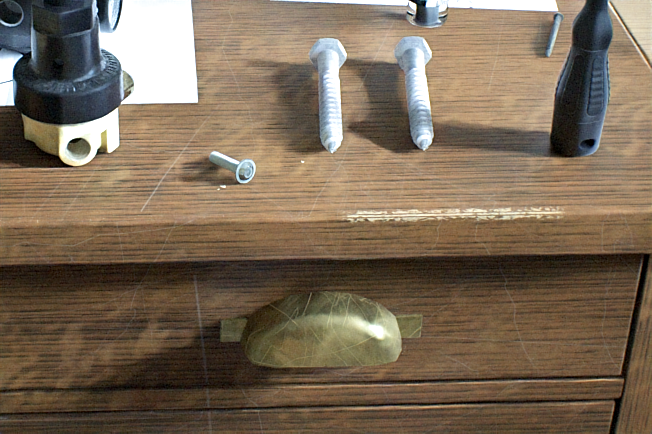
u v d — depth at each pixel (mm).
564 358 767
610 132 765
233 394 770
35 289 729
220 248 703
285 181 723
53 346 749
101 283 729
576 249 712
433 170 732
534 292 743
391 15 884
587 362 769
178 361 757
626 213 703
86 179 723
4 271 723
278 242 703
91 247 700
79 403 769
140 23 872
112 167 733
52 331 743
